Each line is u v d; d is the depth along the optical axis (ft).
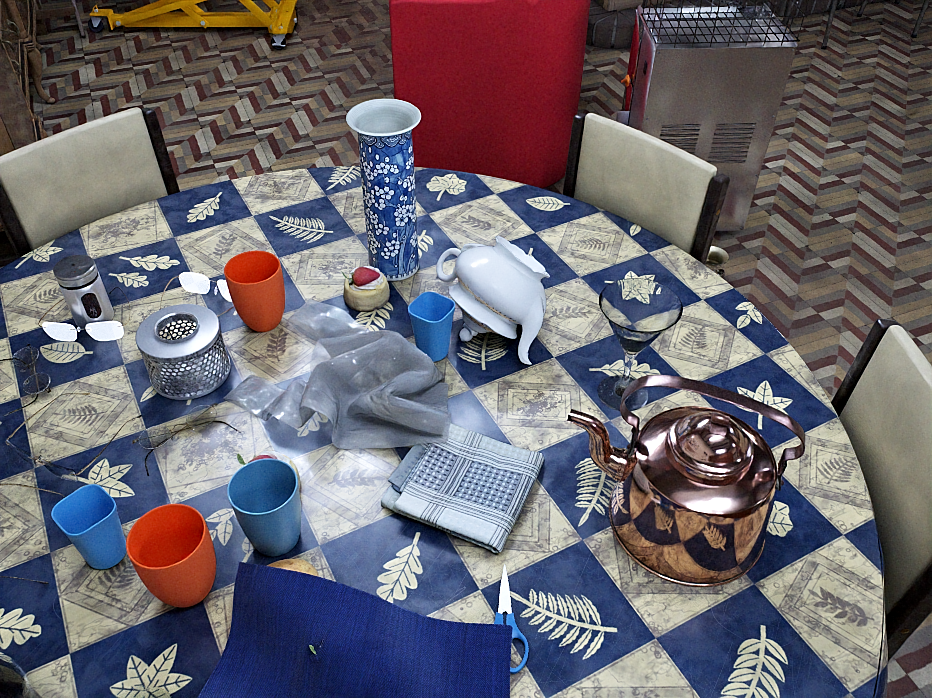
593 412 4.070
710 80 7.917
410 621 3.196
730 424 3.189
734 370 4.290
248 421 4.017
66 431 3.966
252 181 5.599
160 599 3.169
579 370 4.284
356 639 2.976
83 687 3.061
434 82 8.861
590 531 3.564
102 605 3.302
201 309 4.165
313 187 5.548
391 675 3.007
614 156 5.176
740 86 7.974
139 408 4.077
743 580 3.395
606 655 3.157
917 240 9.315
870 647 3.189
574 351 4.389
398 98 8.960
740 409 4.089
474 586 3.368
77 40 13.147
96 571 3.414
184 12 13.276
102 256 4.977
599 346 4.418
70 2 14.289
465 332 4.386
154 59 12.666
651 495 3.229
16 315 4.580
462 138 9.347
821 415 4.063
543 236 5.150
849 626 3.251
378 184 4.366
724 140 8.376
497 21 8.453
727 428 3.167
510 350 4.392
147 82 12.098
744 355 4.372
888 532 3.691
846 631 3.236
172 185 5.621
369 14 14.000
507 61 8.755
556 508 3.651
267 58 12.722
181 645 3.180
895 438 3.665
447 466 3.751
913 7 14.276
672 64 7.787
